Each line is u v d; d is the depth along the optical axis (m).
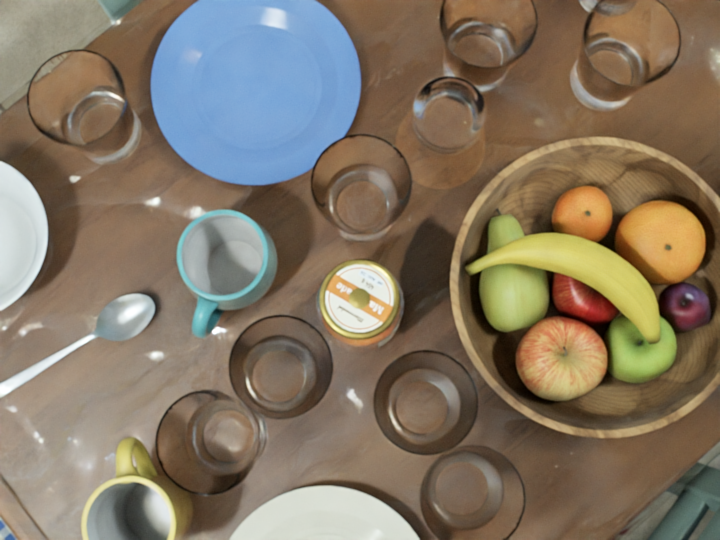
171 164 0.980
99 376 0.952
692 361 0.921
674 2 1.002
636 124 0.984
